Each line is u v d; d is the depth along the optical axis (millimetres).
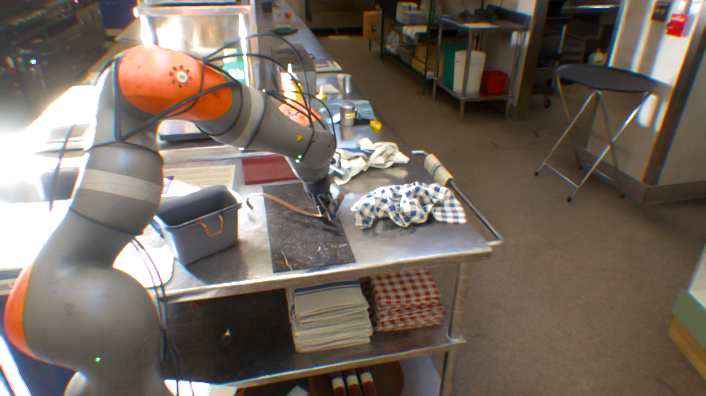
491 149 4101
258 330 1514
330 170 1309
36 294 736
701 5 2729
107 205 770
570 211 3184
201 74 834
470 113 4935
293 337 1463
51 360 741
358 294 1426
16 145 1760
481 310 2327
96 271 773
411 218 1366
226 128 944
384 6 6199
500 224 3029
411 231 1371
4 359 2024
